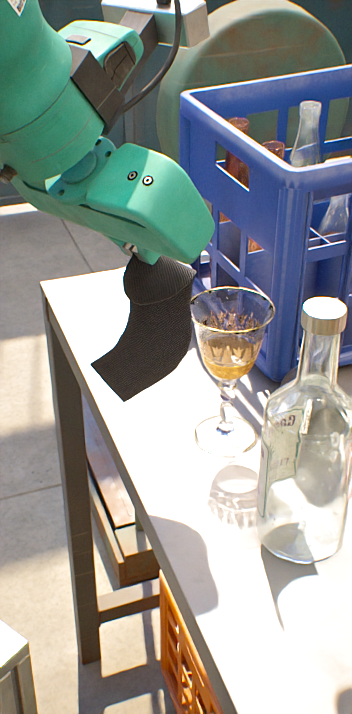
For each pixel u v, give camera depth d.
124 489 1.936
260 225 0.953
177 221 0.608
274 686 0.682
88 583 1.559
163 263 0.742
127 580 1.820
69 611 1.788
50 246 3.182
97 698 1.625
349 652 0.708
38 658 1.698
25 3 0.528
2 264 3.063
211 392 1.003
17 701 0.831
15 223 3.344
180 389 1.008
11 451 2.209
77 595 1.566
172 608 1.458
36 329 2.701
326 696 0.676
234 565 0.783
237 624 0.730
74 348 1.083
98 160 0.646
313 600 0.751
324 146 1.188
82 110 0.581
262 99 1.110
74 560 1.514
